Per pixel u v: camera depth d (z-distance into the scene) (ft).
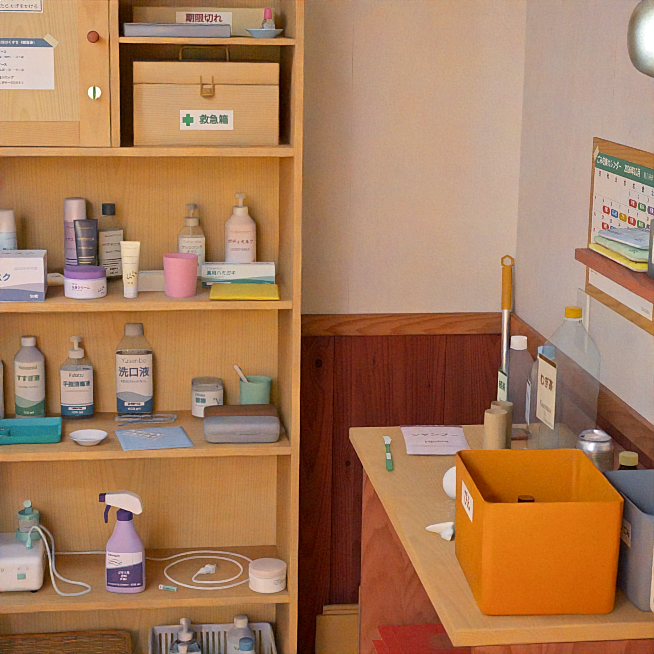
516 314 11.379
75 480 11.210
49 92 9.598
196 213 10.894
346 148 11.022
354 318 11.251
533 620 6.715
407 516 8.063
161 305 9.976
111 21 9.534
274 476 11.411
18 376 10.757
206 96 9.844
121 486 11.267
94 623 11.476
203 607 11.566
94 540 11.332
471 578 6.987
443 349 11.431
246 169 10.873
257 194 10.923
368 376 11.399
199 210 10.892
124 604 10.399
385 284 11.286
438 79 11.001
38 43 9.519
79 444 10.263
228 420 10.394
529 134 10.939
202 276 10.521
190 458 11.291
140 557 10.480
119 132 9.693
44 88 9.585
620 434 8.893
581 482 7.410
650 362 8.433
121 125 10.686
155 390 11.141
